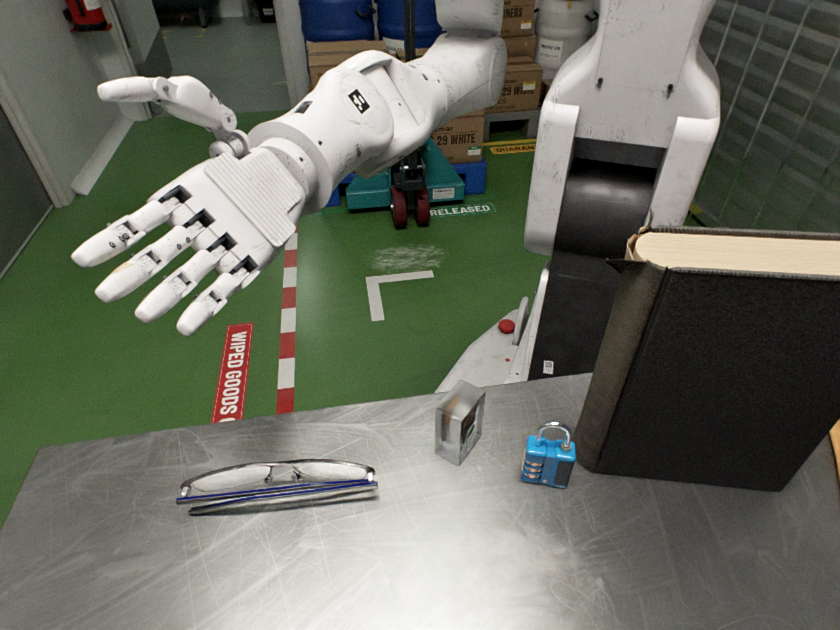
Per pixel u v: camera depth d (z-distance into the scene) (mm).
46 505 404
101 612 347
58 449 441
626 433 385
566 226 732
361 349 1781
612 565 366
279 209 387
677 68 574
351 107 435
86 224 2394
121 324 1884
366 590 355
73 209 2494
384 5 2797
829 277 285
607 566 366
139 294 2012
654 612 345
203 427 456
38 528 390
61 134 2539
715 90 608
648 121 622
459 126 2395
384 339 1817
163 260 317
